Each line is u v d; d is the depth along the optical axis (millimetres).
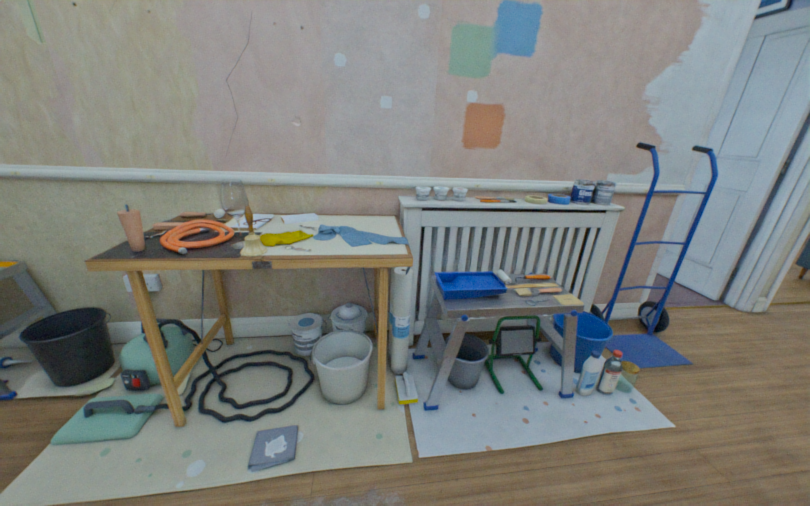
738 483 1122
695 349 1844
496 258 1617
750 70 2180
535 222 1569
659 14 1451
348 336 1480
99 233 1446
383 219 1482
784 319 2222
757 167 2152
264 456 1111
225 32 1239
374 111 1425
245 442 1167
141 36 1206
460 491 1049
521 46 1415
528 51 1427
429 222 1485
